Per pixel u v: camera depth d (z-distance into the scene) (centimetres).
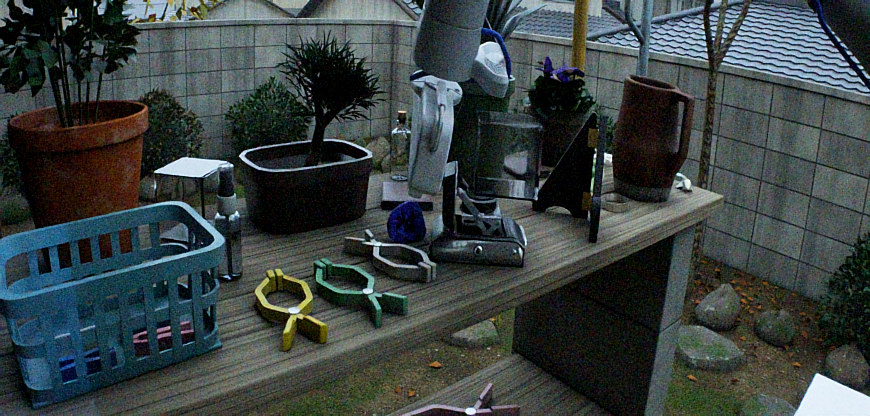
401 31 700.8
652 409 111.3
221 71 580.0
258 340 51.4
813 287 352.2
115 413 39.3
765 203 376.9
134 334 48.0
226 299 58.4
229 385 44.7
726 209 402.7
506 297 65.3
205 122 579.7
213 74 574.6
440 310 59.3
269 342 51.2
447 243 69.9
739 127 386.9
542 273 69.3
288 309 54.2
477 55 63.1
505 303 65.4
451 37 59.3
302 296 59.1
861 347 280.8
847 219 328.5
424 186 60.5
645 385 108.3
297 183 73.7
